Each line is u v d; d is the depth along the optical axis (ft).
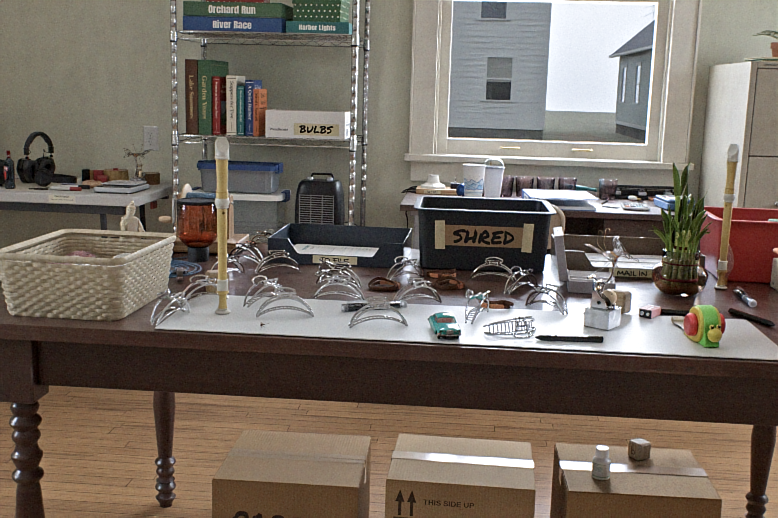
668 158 13.228
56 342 5.592
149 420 10.784
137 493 8.871
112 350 5.570
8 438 10.128
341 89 13.518
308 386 5.504
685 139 13.160
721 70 12.263
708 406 5.316
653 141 13.395
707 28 12.926
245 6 11.976
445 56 13.433
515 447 8.038
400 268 6.822
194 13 12.072
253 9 11.970
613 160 13.328
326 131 12.165
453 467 7.575
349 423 10.870
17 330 5.375
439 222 7.262
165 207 14.069
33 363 5.572
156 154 13.932
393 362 5.431
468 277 7.083
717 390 5.294
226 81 12.260
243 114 12.336
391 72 13.412
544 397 5.390
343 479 7.443
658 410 5.345
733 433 10.901
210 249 7.685
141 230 7.578
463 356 5.171
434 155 13.383
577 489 7.225
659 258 7.813
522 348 5.173
